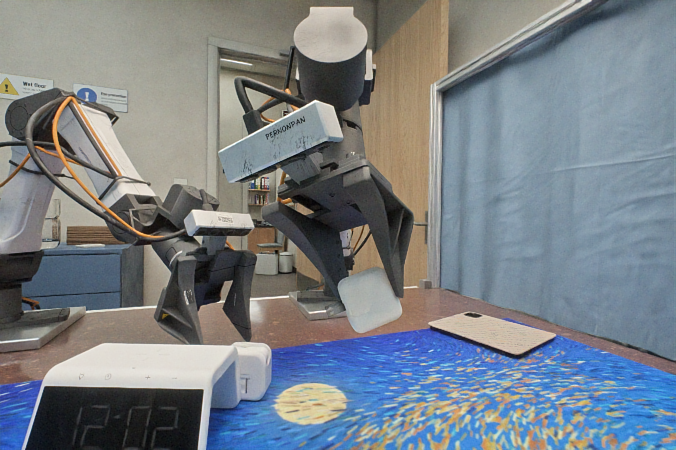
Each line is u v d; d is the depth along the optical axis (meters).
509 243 0.807
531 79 0.763
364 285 0.274
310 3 2.093
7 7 1.541
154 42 1.770
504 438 0.323
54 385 0.289
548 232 0.715
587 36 0.638
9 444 0.306
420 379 0.440
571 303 0.660
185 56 1.828
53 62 1.609
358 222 0.323
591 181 0.631
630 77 0.580
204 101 1.868
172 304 0.412
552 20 0.667
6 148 1.548
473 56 1.418
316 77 0.248
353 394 0.400
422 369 0.470
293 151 0.208
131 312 0.732
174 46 1.807
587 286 0.635
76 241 1.489
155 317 0.409
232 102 3.364
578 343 0.578
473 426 0.341
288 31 2.043
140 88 1.749
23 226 0.555
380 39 2.209
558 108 0.695
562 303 0.679
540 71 0.743
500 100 0.832
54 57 1.610
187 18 1.829
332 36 0.243
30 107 0.504
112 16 1.697
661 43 0.540
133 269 1.537
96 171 0.479
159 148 1.787
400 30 1.654
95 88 1.671
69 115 0.504
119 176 0.484
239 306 0.461
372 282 0.275
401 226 0.303
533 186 0.757
